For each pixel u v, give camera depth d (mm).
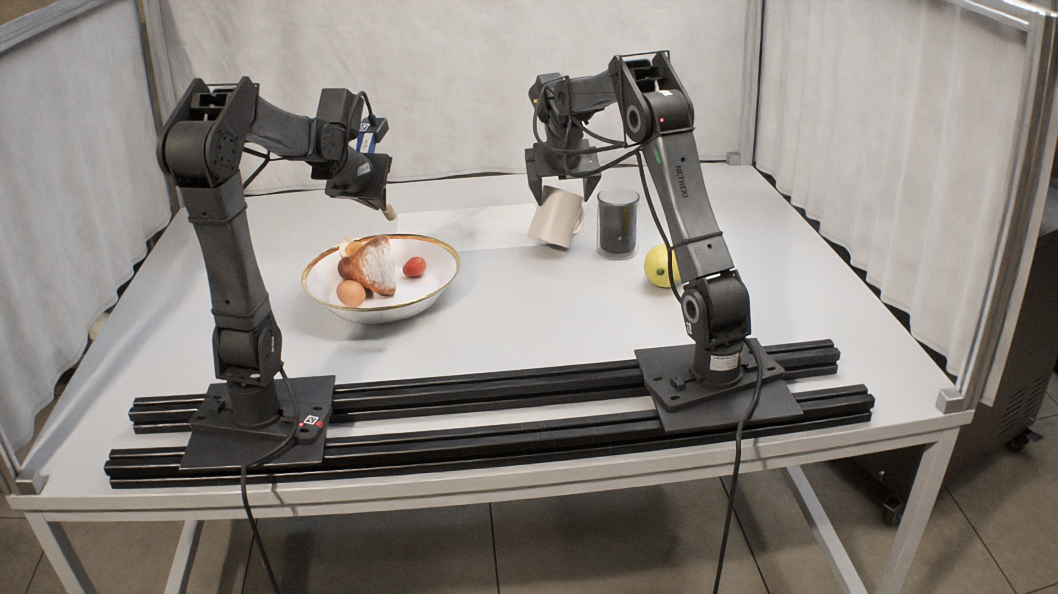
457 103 1841
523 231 1635
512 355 1242
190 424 1013
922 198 1220
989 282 981
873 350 1218
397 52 1760
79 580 1052
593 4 1757
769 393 1058
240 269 916
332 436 1076
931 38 1111
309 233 1663
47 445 1046
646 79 1073
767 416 1015
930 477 1138
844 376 1161
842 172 1490
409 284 1435
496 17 1754
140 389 1174
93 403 1140
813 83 1579
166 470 962
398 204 1781
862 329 1273
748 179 1864
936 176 1173
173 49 1676
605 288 1419
